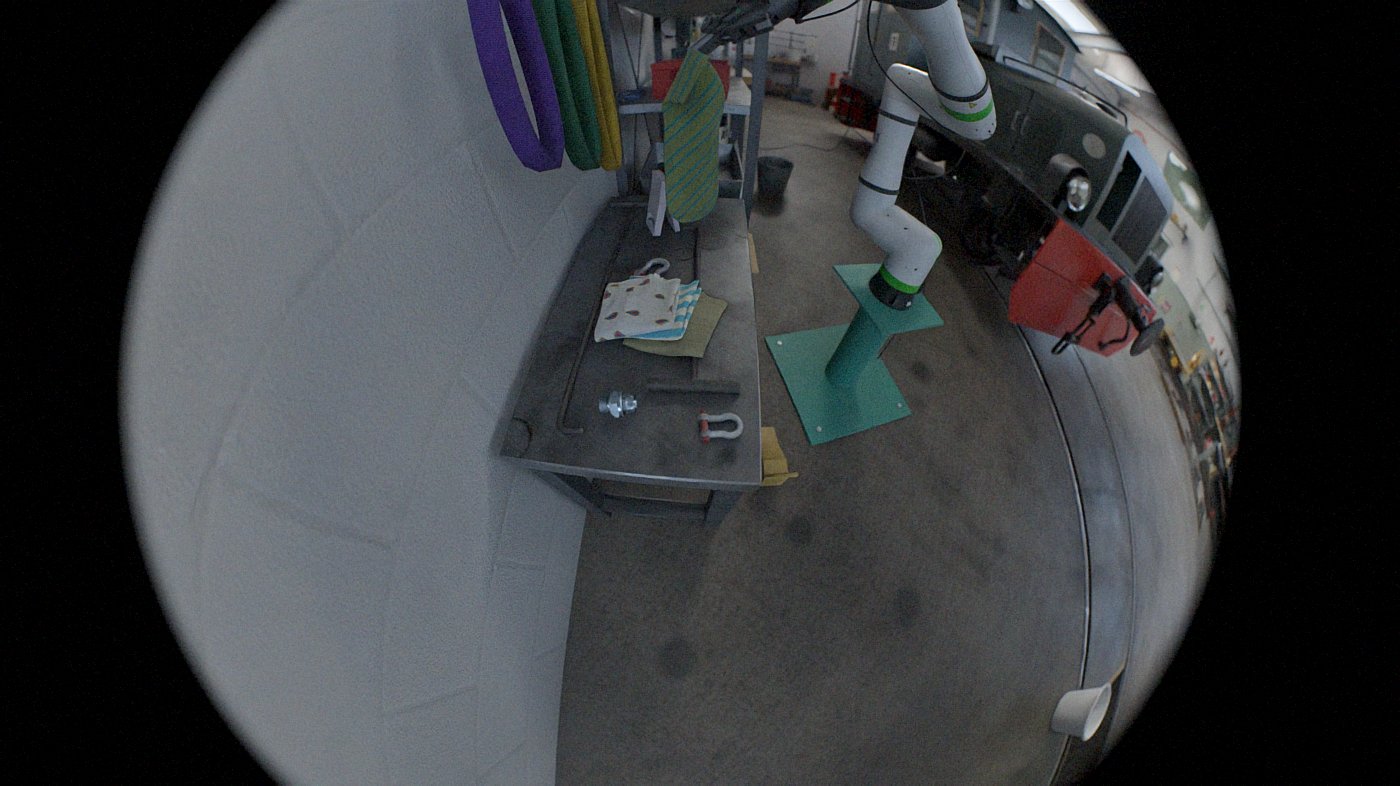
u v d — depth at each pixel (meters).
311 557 0.152
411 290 0.298
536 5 0.236
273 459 0.129
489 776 0.272
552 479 0.603
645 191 1.015
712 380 0.515
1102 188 0.463
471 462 0.445
